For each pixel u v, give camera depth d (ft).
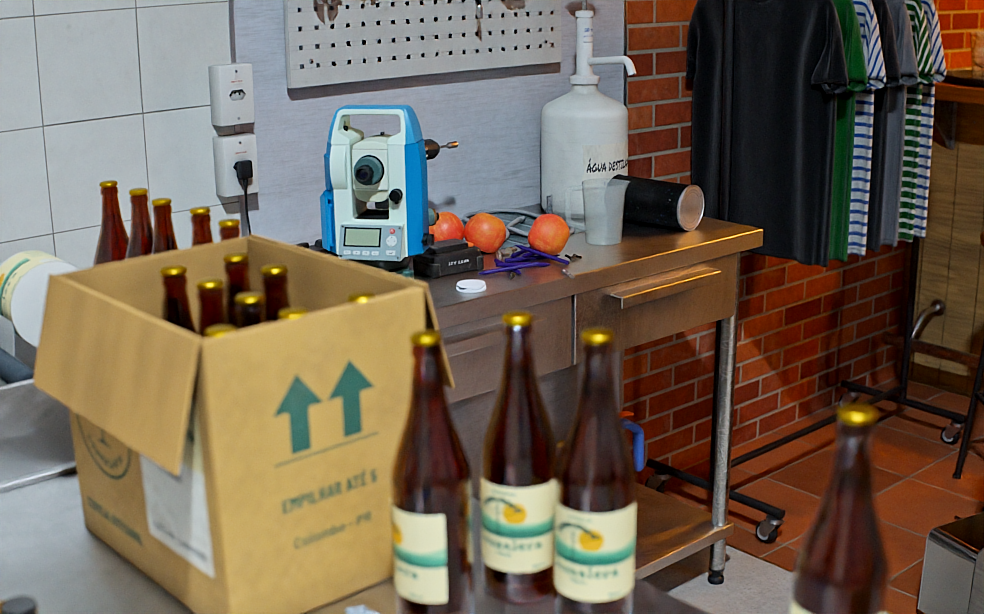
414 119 6.925
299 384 3.708
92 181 7.344
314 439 3.789
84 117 7.221
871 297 13.416
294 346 3.667
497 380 7.470
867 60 9.674
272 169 8.167
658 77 10.423
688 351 11.461
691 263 8.378
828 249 9.798
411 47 8.564
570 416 10.586
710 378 11.772
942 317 13.484
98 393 3.850
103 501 4.270
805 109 9.595
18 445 4.840
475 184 9.349
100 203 7.410
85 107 7.211
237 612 3.715
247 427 3.609
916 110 10.376
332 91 8.342
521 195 9.680
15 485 4.813
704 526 9.480
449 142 8.457
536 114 9.603
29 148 7.034
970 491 11.123
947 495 11.061
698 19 10.256
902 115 10.189
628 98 10.236
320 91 8.280
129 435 3.684
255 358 3.580
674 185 8.748
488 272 7.670
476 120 9.223
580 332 7.858
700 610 3.888
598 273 7.795
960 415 12.051
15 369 4.937
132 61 7.345
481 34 8.947
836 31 9.278
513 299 7.361
